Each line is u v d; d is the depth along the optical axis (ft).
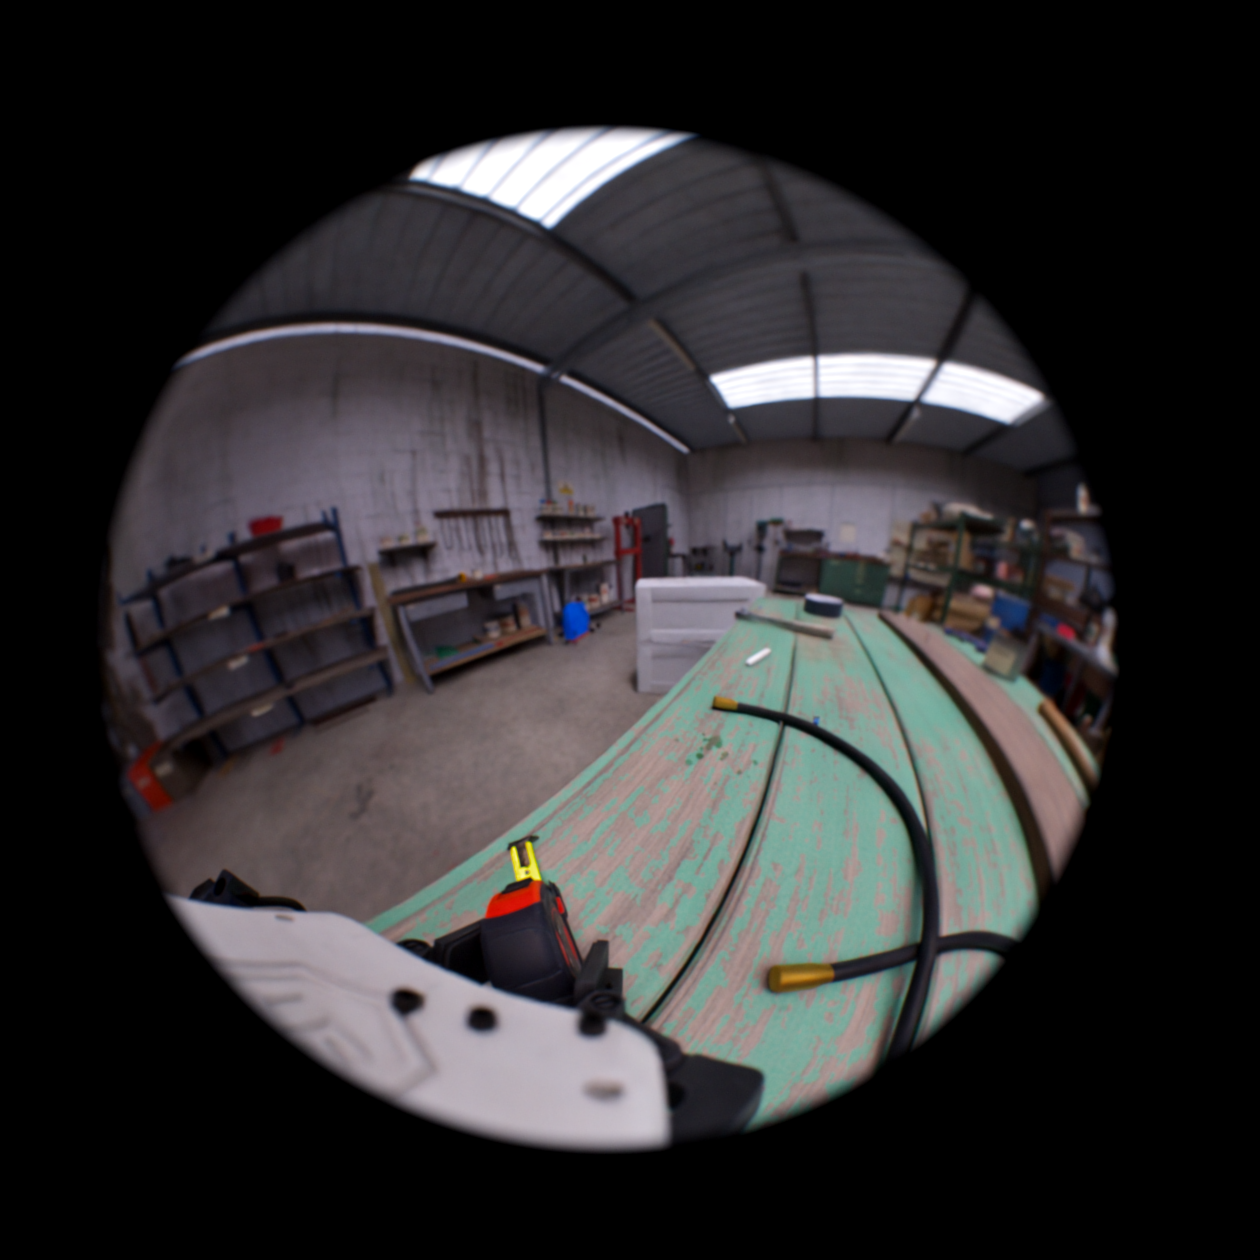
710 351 5.628
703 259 1.972
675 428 12.743
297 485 3.073
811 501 12.067
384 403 3.905
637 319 3.785
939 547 3.927
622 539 12.905
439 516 6.062
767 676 1.095
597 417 9.516
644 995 0.184
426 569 6.352
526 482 8.054
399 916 0.262
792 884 0.312
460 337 4.055
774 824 0.452
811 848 0.368
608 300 3.741
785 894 0.299
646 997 0.181
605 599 11.075
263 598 3.059
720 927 0.277
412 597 4.756
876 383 4.034
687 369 6.925
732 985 0.173
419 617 5.066
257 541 2.289
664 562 12.712
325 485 3.638
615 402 9.398
